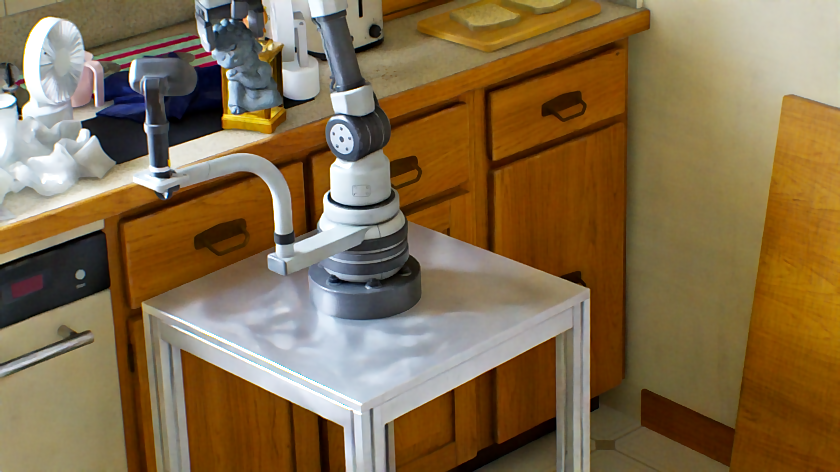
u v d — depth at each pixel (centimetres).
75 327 331.1
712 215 405.8
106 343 336.3
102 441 341.6
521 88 386.0
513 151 389.4
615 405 444.1
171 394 332.3
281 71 348.7
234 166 295.5
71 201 322.8
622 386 440.6
